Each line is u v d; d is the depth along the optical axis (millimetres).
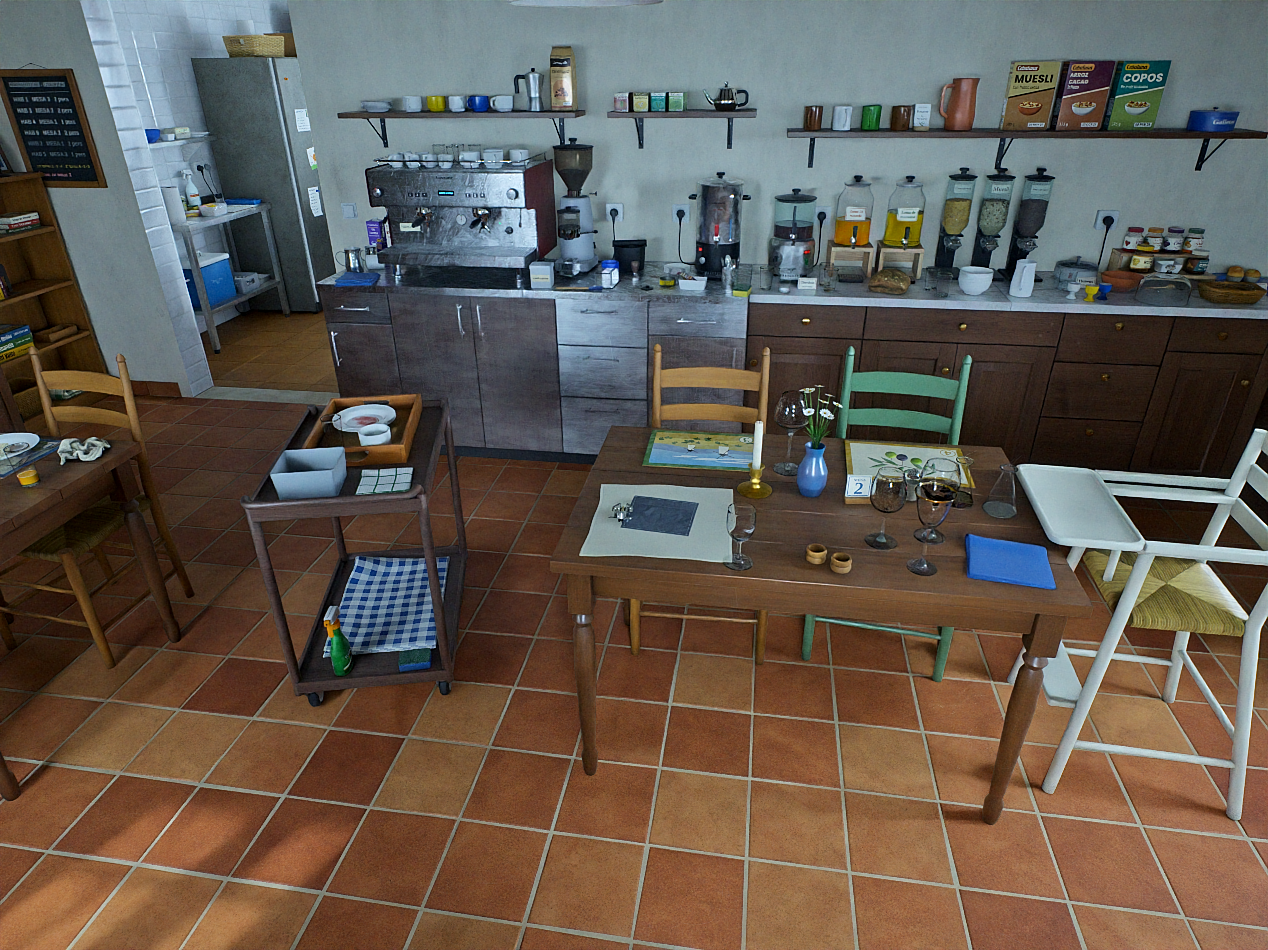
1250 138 3190
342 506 2127
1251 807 2124
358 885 1949
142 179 4351
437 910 1892
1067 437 3510
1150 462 3509
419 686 2572
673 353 3573
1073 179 3552
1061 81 3320
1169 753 2074
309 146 6059
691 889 1931
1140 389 3364
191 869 1994
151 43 5373
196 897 1926
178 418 4566
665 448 2396
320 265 6316
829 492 2151
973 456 2337
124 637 2810
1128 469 3536
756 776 2234
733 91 3490
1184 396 3349
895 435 3635
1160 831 2061
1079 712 2063
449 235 3760
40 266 4546
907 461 2301
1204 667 2613
